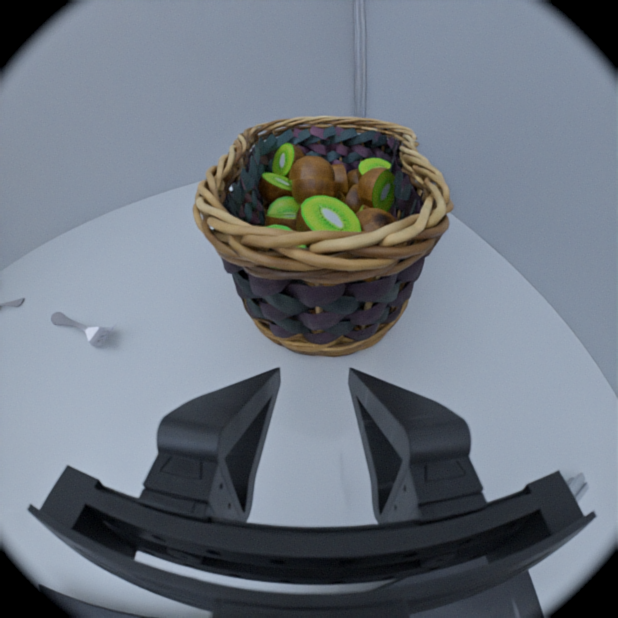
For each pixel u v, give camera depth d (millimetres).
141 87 359
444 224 146
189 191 524
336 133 369
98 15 176
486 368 222
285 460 183
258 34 359
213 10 286
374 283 148
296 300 164
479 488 53
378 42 373
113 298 309
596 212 168
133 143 438
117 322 280
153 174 506
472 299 281
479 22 168
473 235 371
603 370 190
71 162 393
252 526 52
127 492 156
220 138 508
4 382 210
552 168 206
